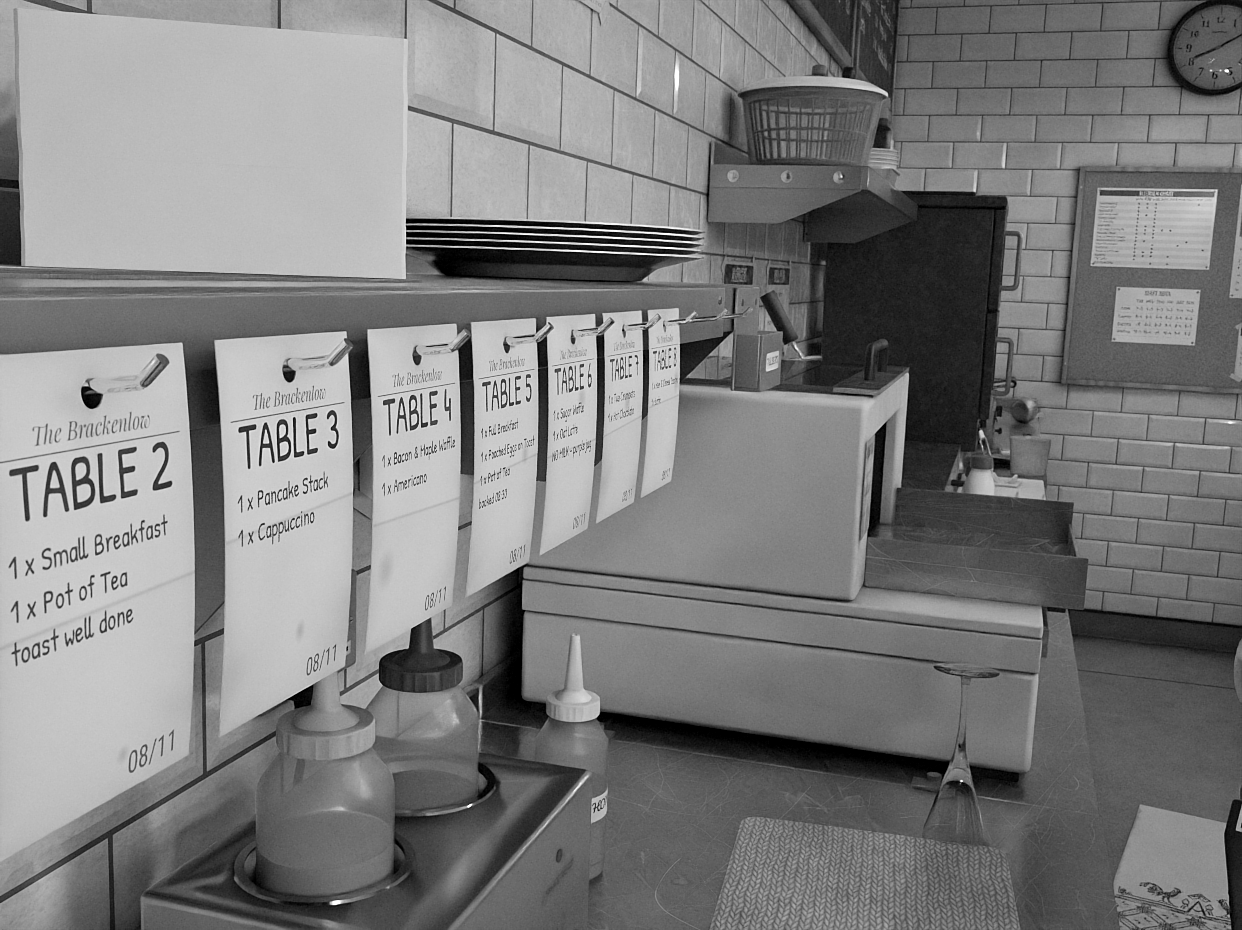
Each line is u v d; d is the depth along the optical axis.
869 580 1.328
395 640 1.189
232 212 0.568
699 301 0.953
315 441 0.414
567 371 0.645
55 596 0.304
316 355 0.414
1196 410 4.818
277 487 0.394
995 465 3.415
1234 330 4.730
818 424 1.247
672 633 1.324
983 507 1.617
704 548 1.300
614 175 1.711
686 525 1.303
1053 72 4.814
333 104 0.571
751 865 1.041
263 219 0.572
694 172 2.120
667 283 1.035
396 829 0.740
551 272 0.957
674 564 1.312
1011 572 1.283
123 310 0.338
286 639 0.408
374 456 0.453
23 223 0.548
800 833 1.104
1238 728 4.040
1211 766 3.708
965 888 1.015
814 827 1.117
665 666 1.330
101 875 0.814
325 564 0.426
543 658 1.373
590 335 0.649
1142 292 4.808
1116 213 4.800
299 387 0.404
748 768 1.256
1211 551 4.869
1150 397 4.861
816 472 1.254
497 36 1.307
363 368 0.466
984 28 4.869
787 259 3.047
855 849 1.077
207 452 0.601
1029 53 4.832
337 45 0.567
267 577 0.392
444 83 1.193
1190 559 4.894
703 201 2.195
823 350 3.373
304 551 0.412
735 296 1.091
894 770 1.265
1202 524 4.867
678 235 0.963
